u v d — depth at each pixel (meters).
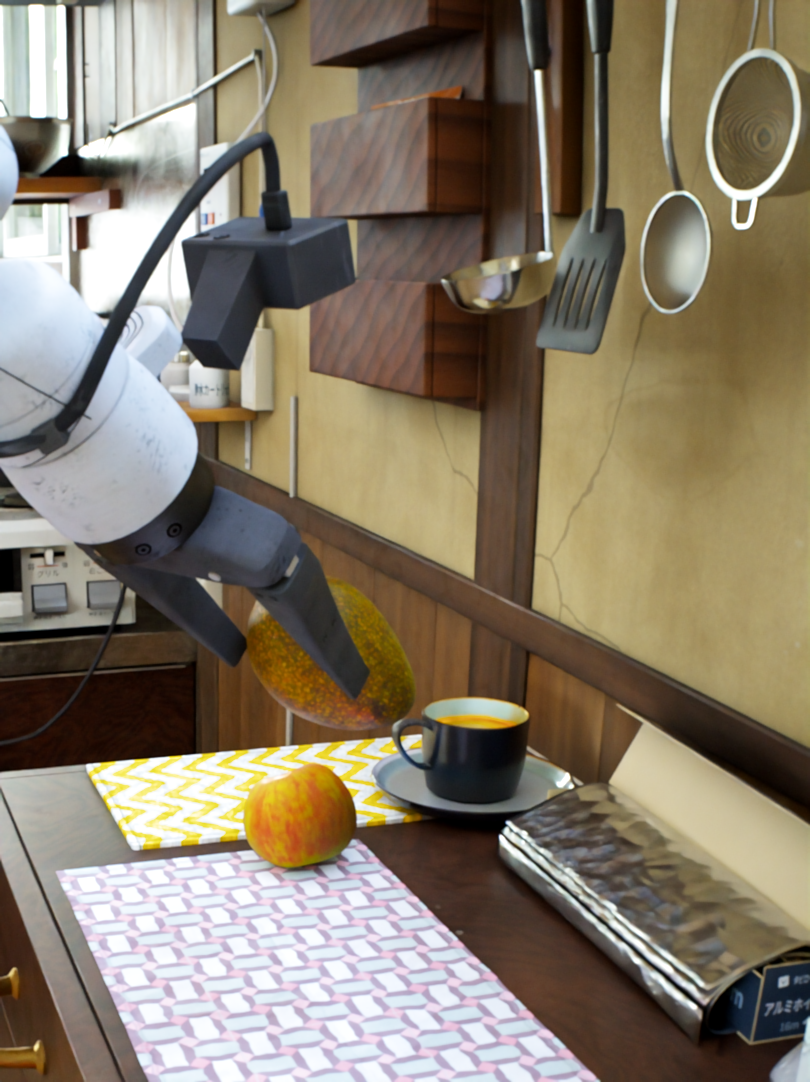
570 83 1.016
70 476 0.584
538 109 0.984
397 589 1.489
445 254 1.262
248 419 1.878
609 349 1.042
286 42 1.619
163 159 2.199
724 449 0.920
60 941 0.902
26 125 2.580
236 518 0.631
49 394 0.551
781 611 0.881
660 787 0.957
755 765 0.912
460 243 1.231
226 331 0.642
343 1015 0.804
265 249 0.636
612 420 1.052
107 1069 0.759
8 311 0.538
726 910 0.807
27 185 2.606
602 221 0.905
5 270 0.552
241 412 1.872
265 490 1.856
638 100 0.953
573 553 1.132
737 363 0.892
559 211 1.048
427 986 0.833
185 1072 0.749
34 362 0.541
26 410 0.553
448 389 1.228
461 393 1.232
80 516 0.603
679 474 0.975
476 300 0.996
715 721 0.952
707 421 0.934
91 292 2.816
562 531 1.145
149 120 2.263
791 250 0.821
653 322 0.981
